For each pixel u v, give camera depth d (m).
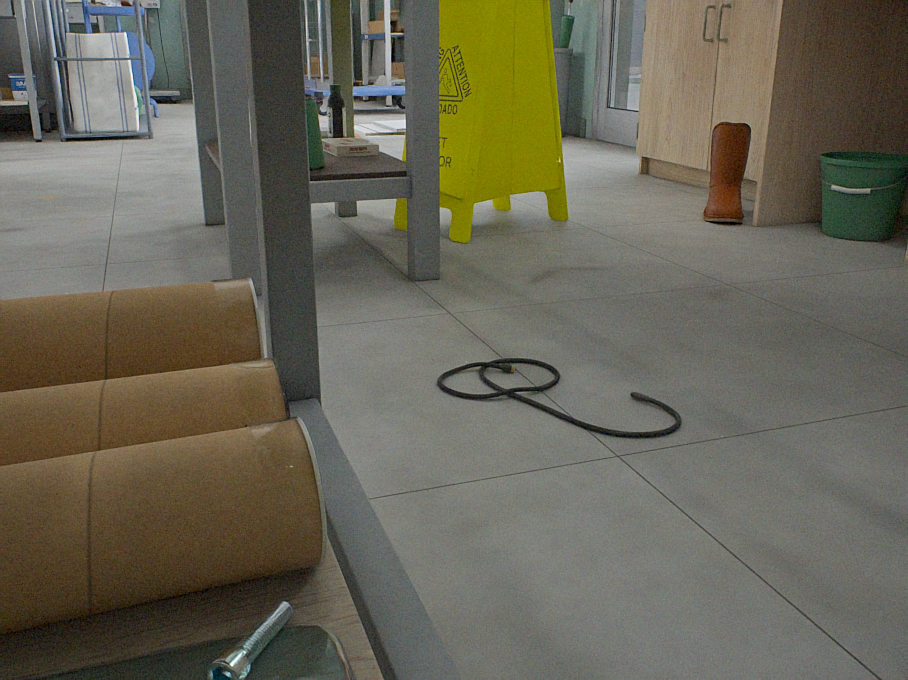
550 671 0.656
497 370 1.266
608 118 4.225
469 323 1.481
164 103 7.198
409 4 1.581
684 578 0.771
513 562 0.795
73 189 2.865
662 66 2.970
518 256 1.953
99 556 0.343
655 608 0.730
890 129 2.332
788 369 1.272
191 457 0.369
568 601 0.739
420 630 0.389
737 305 1.586
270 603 0.382
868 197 2.066
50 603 0.341
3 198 2.696
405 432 1.063
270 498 0.368
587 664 0.663
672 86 2.927
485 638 0.693
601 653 0.675
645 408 1.134
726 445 1.029
